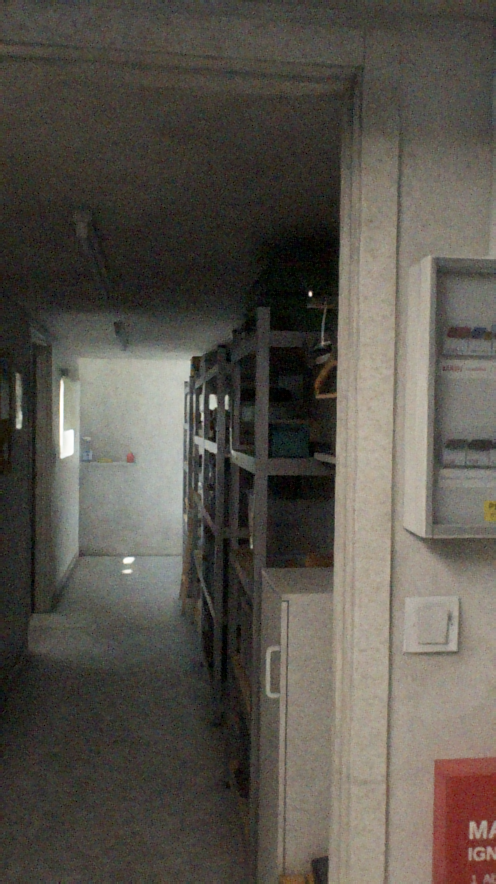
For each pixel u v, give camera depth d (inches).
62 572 255.48
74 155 70.78
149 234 100.66
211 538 155.85
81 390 310.84
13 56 43.94
